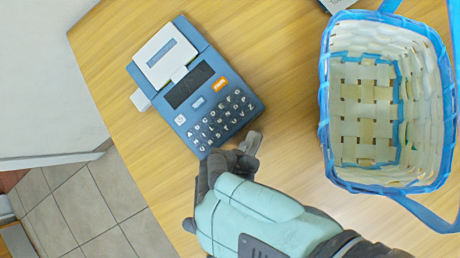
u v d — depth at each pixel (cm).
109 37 43.1
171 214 40.3
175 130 36.6
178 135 36.8
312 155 36.2
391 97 33.1
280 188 37.1
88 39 44.1
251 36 38.2
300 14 36.7
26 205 140.0
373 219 34.1
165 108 36.4
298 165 36.6
